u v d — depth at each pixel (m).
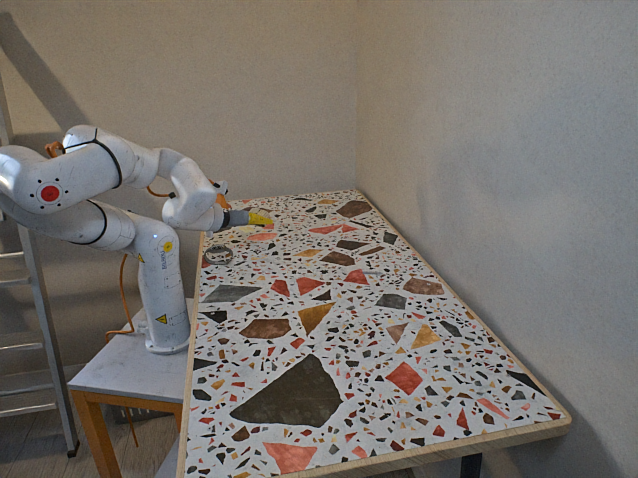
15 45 1.408
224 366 0.807
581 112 0.623
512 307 0.838
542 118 0.701
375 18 1.391
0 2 1.356
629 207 0.563
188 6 1.460
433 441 0.644
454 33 0.935
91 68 1.477
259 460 0.623
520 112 0.753
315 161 1.764
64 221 0.771
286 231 1.369
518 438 0.656
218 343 0.869
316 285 1.063
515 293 0.824
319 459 0.622
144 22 1.453
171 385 0.937
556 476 0.765
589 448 0.680
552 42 0.662
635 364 0.581
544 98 0.692
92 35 1.439
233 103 1.612
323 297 1.012
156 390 0.925
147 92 1.540
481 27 0.837
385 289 1.036
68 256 1.720
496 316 0.896
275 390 0.747
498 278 0.874
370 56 1.477
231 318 0.946
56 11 1.394
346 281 1.076
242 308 0.981
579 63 0.617
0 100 1.370
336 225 1.401
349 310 0.961
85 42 1.443
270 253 1.230
